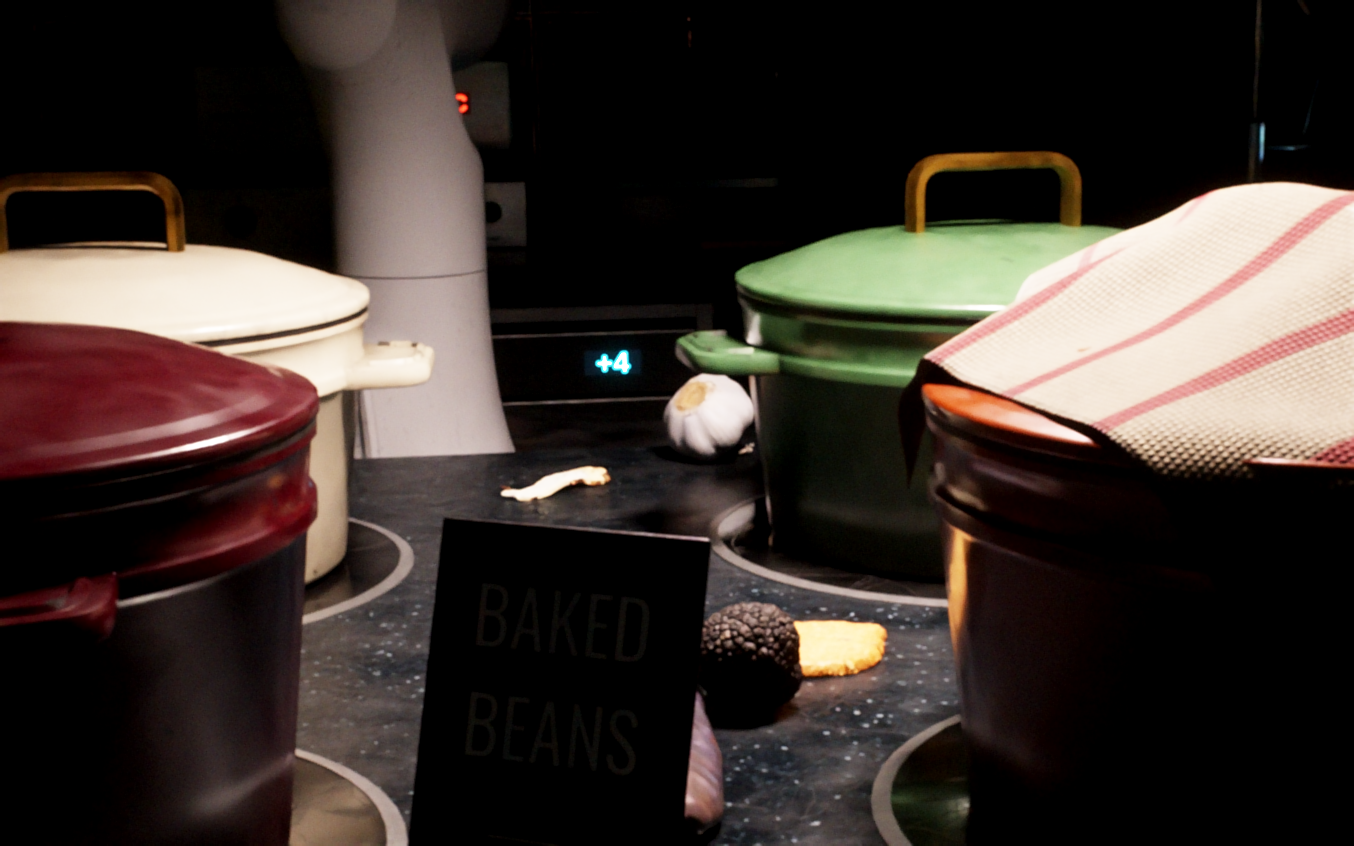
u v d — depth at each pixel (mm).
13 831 543
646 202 2356
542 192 2854
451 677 575
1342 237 613
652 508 1090
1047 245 950
